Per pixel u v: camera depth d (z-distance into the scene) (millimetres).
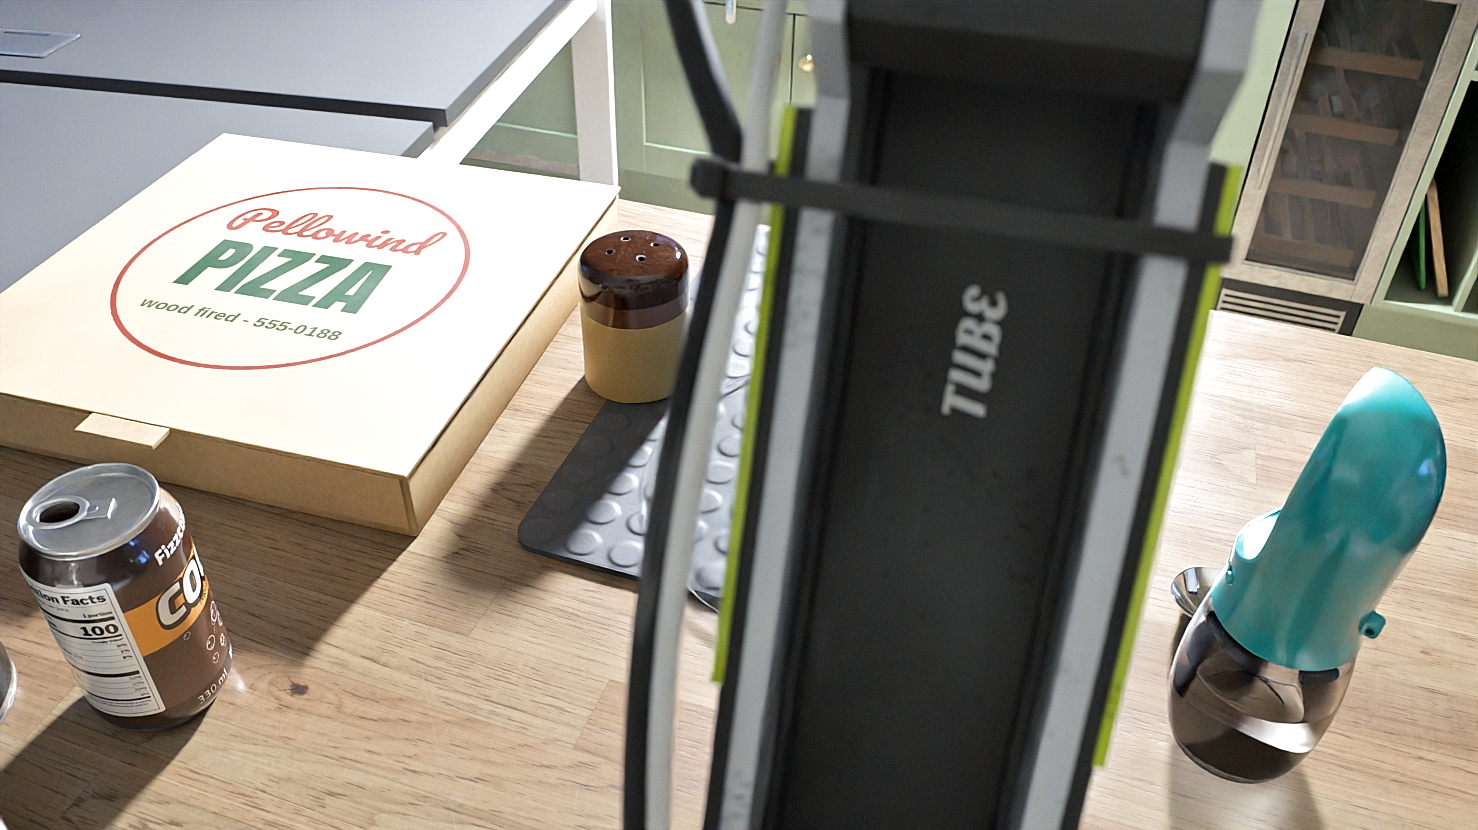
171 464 638
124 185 1275
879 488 223
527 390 728
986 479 217
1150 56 152
